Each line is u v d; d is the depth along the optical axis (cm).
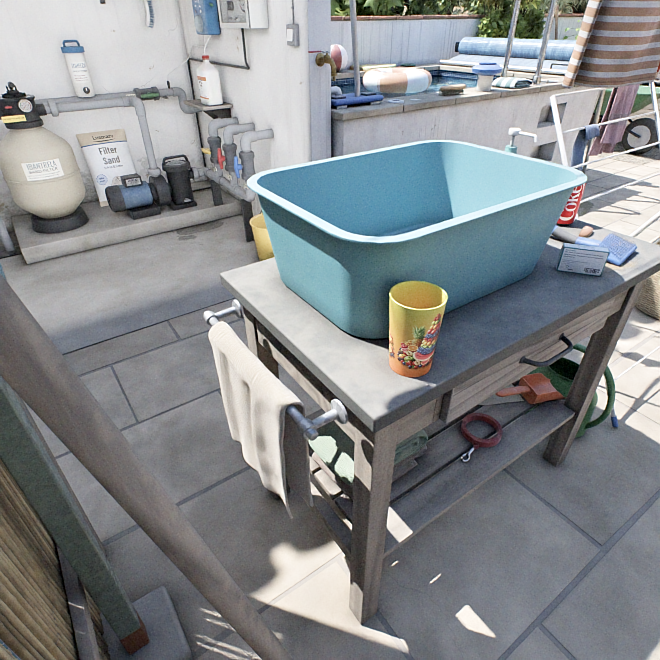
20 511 75.2
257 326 97.2
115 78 298.8
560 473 141.2
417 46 421.4
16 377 25.6
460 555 120.1
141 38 296.7
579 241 103.7
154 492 36.3
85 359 190.4
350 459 104.7
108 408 166.4
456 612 108.6
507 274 86.3
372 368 69.2
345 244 63.6
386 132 239.6
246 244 284.9
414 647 102.7
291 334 76.8
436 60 441.4
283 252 83.2
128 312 220.3
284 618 108.0
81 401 28.8
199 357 190.9
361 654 101.7
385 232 109.0
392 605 110.0
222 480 140.5
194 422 160.4
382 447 71.4
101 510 132.0
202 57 268.8
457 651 102.0
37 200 260.9
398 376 67.6
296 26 202.7
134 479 34.1
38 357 25.7
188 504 133.5
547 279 91.9
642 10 124.0
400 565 118.0
